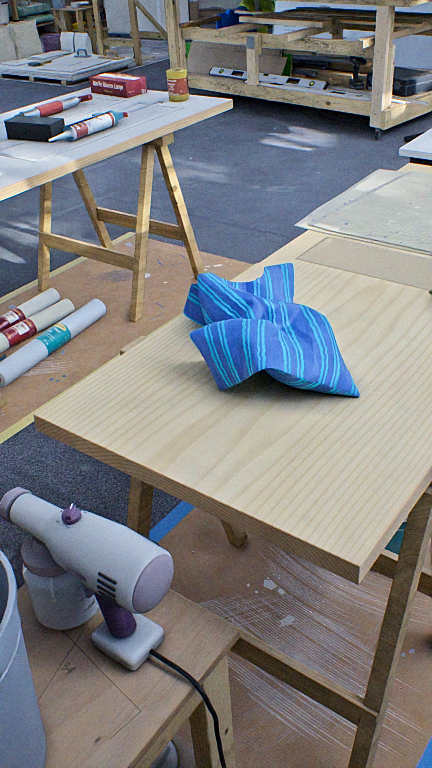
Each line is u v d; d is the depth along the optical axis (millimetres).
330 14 5580
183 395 1220
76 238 3816
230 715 1168
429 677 1590
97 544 928
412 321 1382
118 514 2072
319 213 1854
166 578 933
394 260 1611
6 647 750
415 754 1451
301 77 5656
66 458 2296
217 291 1301
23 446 2360
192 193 4296
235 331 1174
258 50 5409
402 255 1630
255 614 1756
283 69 5570
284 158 4759
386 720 1514
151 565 901
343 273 1572
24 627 1094
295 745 1480
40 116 2863
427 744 1467
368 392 1197
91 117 2612
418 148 2318
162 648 1049
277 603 1779
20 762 834
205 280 1335
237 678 1615
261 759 1461
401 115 4979
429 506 1107
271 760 1458
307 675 1320
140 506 1490
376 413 1148
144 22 9153
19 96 6820
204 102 2945
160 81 7019
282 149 4928
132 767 919
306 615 1745
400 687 1572
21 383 2674
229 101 2952
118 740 937
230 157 4845
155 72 7403
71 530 956
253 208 4032
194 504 1043
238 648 1420
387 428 1114
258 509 984
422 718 1513
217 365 1194
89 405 1212
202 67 6099
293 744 1482
